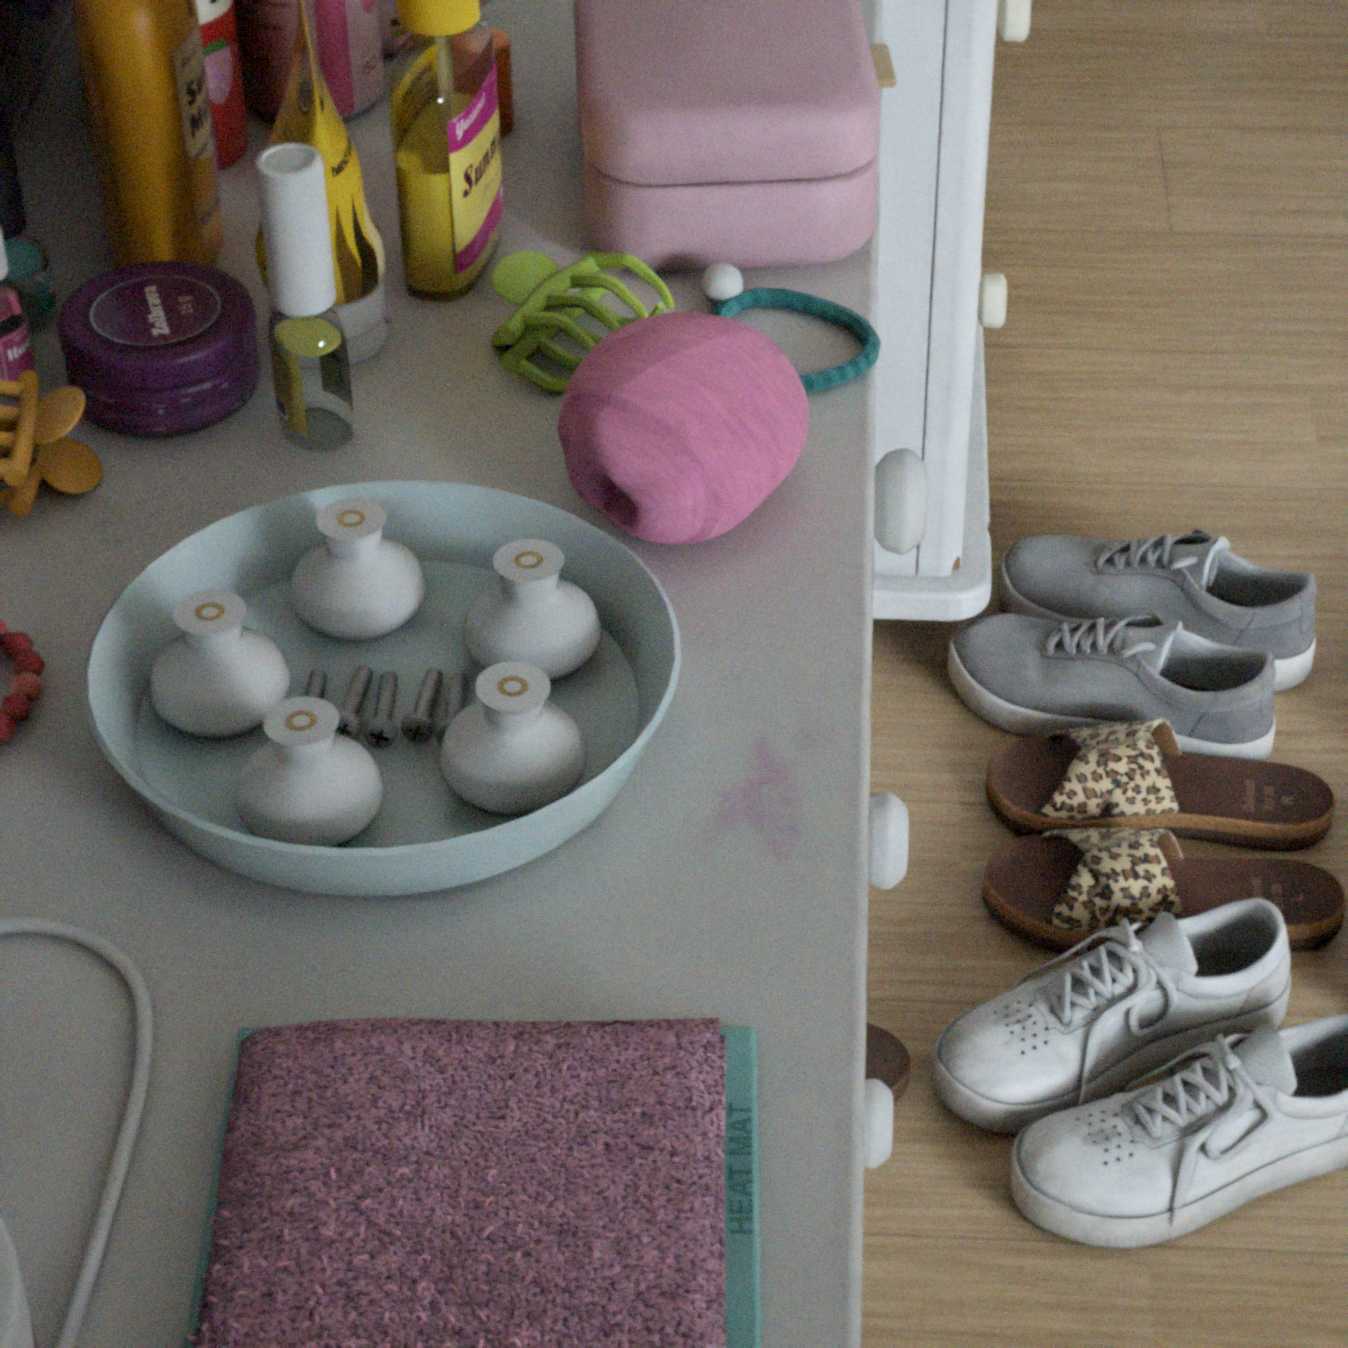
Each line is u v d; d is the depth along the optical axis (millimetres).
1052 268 2577
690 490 732
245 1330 551
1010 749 2043
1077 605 2147
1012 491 2320
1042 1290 1708
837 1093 612
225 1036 627
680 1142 581
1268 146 2740
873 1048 1836
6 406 776
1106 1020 1786
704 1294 552
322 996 635
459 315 846
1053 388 2432
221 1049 624
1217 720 2026
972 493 2191
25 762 696
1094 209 2655
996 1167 1780
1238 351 2472
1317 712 2107
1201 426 2387
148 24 807
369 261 811
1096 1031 1786
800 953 644
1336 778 2052
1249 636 2098
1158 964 1800
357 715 698
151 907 658
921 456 2048
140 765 687
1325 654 2158
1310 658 2117
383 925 652
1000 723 2089
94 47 813
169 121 826
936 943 1930
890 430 2036
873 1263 1724
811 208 848
